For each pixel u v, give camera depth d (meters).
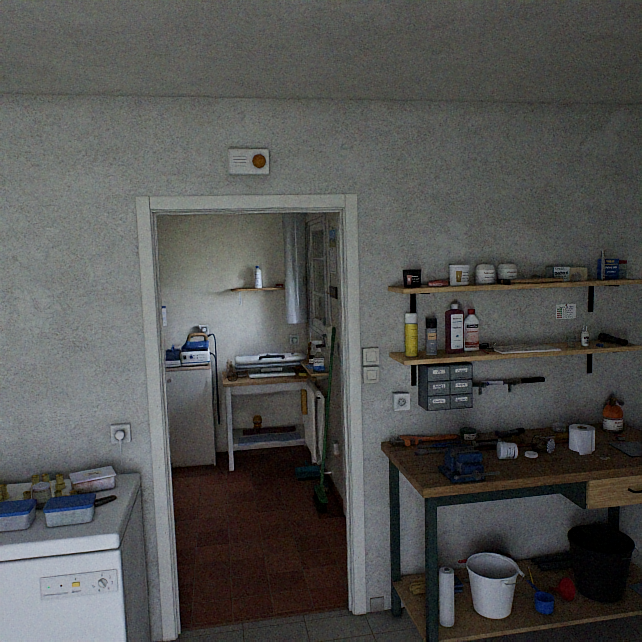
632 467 2.453
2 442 2.572
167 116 2.554
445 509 2.981
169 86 2.395
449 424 2.937
